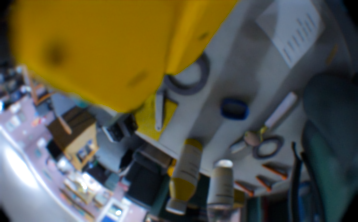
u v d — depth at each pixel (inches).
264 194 64.38
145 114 10.94
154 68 2.80
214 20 2.51
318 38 2.60
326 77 2.35
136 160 59.96
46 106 91.50
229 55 6.21
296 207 3.01
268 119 7.00
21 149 58.25
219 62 6.65
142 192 50.17
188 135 10.74
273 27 4.15
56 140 43.31
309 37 3.06
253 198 70.37
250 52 5.62
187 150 9.43
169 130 11.15
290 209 3.06
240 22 4.87
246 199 75.39
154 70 2.92
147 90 3.99
